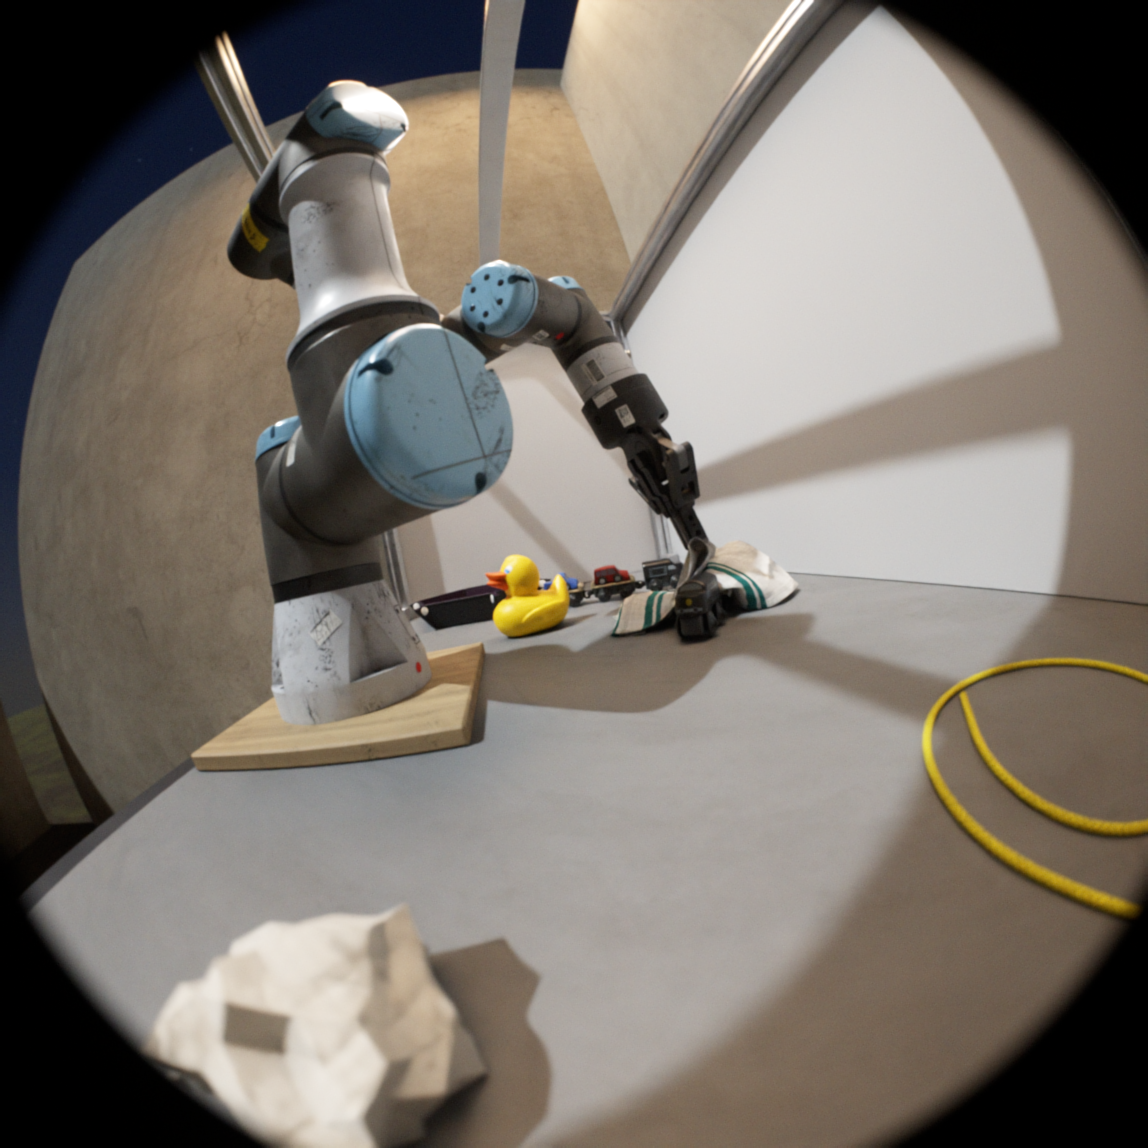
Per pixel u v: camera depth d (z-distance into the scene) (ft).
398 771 0.541
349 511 0.563
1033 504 0.518
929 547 0.894
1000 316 0.433
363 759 0.575
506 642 1.369
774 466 1.576
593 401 1.108
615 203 2.704
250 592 2.508
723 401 1.814
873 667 0.561
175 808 0.354
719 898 0.240
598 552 2.872
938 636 0.575
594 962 0.200
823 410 1.202
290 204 0.375
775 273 1.151
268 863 0.293
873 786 0.303
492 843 0.362
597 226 2.815
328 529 0.633
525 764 0.533
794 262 1.034
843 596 1.046
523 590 1.403
